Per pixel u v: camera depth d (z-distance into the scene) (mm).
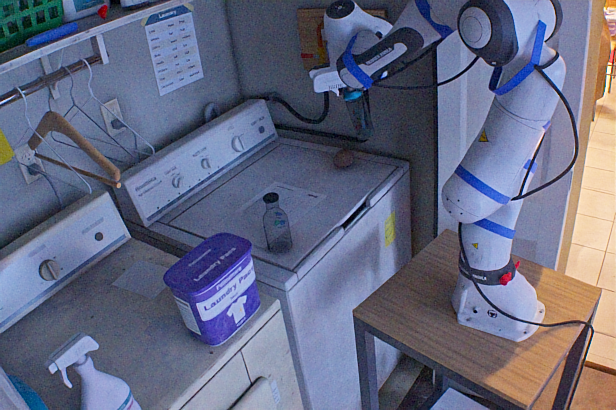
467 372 1028
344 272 1483
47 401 999
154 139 1766
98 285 1329
